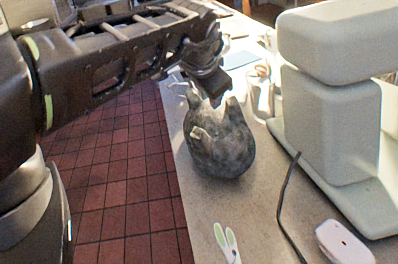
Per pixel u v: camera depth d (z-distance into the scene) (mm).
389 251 359
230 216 450
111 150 1665
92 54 146
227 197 485
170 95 871
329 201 438
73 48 146
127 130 1825
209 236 427
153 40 188
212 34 261
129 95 2292
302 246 386
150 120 1878
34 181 481
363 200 397
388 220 366
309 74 413
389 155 458
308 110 436
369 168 415
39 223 449
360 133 395
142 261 1018
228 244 410
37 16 2605
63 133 1960
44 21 2520
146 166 1475
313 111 423
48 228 436
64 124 143
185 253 1012
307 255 375
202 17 254
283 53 467
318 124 417
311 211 430
